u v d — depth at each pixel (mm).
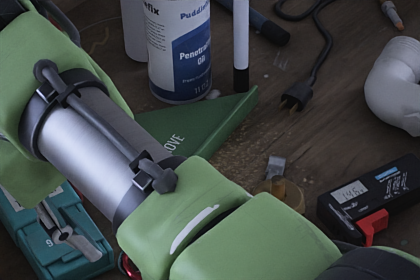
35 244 958
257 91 1110
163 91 1117
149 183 540
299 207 843
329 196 994
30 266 980
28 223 980
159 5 1040
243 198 537
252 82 1144
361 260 484
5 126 583
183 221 524
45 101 578
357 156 1064
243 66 1108
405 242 985
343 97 1124
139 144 564
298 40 1190
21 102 580
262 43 1189
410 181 1004
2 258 987
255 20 1196
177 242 522
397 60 1090
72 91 573
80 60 594
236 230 516
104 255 955
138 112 1118
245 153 1071
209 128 1078
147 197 540
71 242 841
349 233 964
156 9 1045
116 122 573
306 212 1015
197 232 524
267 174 1042
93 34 1209
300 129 1093
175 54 1077
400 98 1057
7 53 595
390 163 1021
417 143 1074
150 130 1082
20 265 981
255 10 1209
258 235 513
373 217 979
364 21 1210
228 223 520
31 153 596
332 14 1220
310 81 1123
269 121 1102
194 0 1038
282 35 1172
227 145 1080
